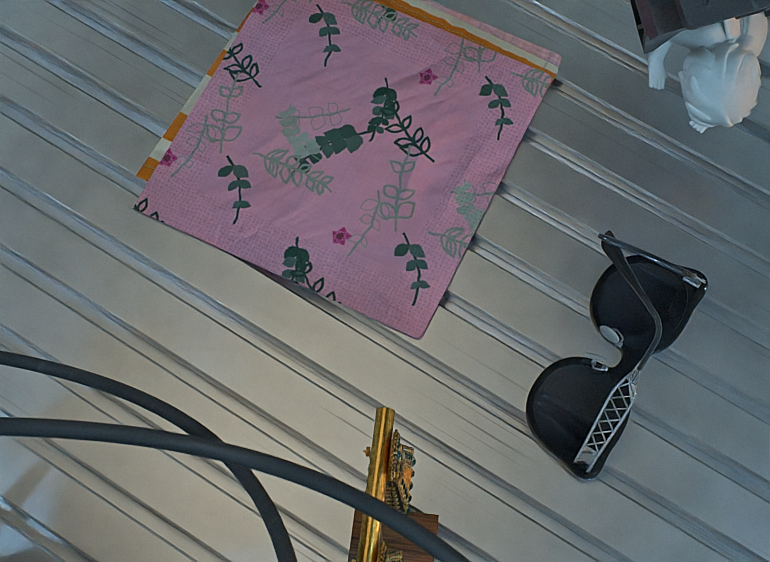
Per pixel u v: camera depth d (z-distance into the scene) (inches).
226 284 28.09
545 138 29.34
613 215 28.58
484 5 30.54
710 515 26.20
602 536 26.07
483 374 27.31
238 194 28.71
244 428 26.94
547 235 28.42
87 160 29.71
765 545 25.98
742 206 28.63
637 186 28.83
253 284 28.08
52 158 29.22
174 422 13.94
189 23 30.44
